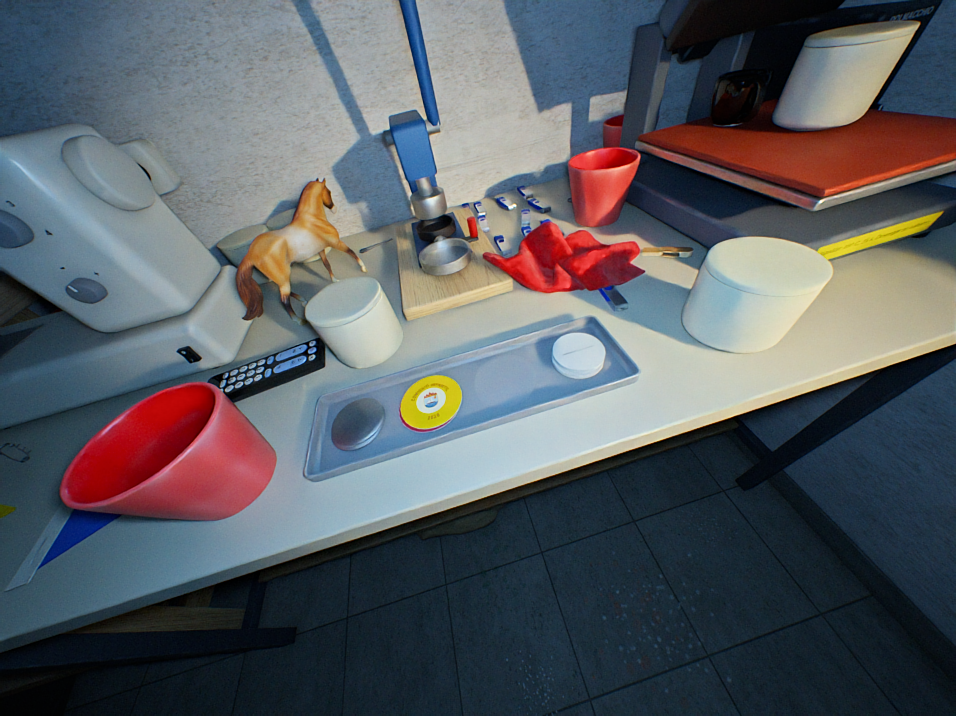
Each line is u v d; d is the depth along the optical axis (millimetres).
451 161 633
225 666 820
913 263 343
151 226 348
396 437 297
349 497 266
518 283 444
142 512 212
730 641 699
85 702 816
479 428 281
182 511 230
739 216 378
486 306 420
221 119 506
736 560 795
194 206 580
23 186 257
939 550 578
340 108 533
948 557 569
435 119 403
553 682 702
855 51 307
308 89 507
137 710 787
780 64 474
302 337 442
